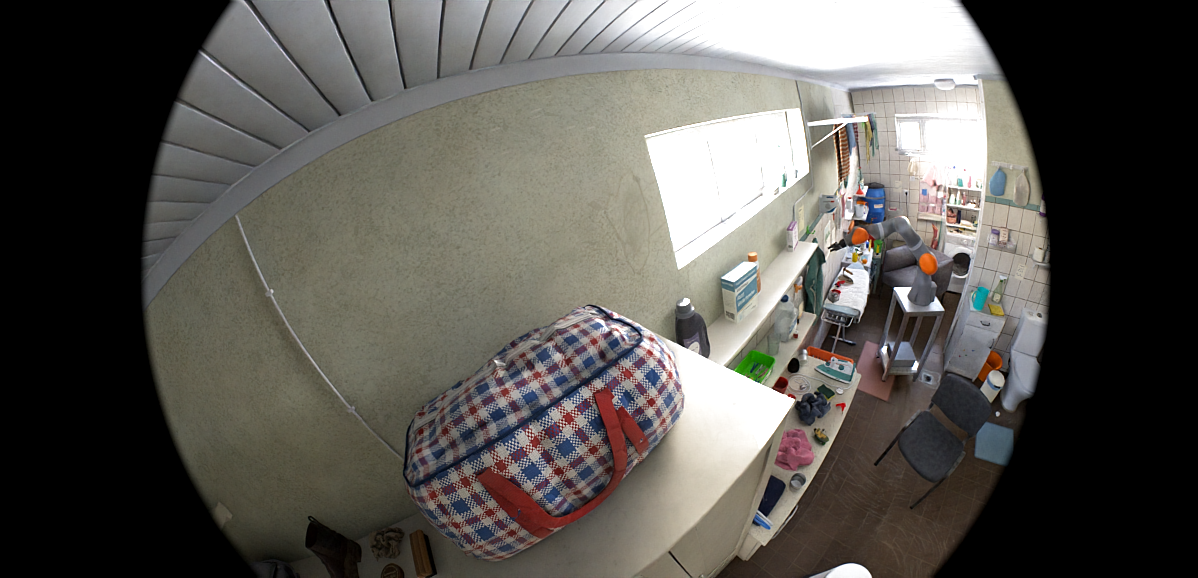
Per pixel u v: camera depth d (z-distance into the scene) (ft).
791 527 3.795
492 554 0.780
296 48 0.387
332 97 0.775
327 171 1.070
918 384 4.631
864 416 5.100
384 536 1.274
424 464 0.766
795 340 3.856
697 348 2.535
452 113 1.394
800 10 1.150
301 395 1.100
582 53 1.611
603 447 0.980
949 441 2.181
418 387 1.562
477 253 1.656
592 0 0.957
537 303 1.942
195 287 0.577
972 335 3.196
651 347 1.211
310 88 0.614
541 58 1.482
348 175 1.148
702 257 2.859
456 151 1.463
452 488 0.739
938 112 4.644
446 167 1.452
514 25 0.992
